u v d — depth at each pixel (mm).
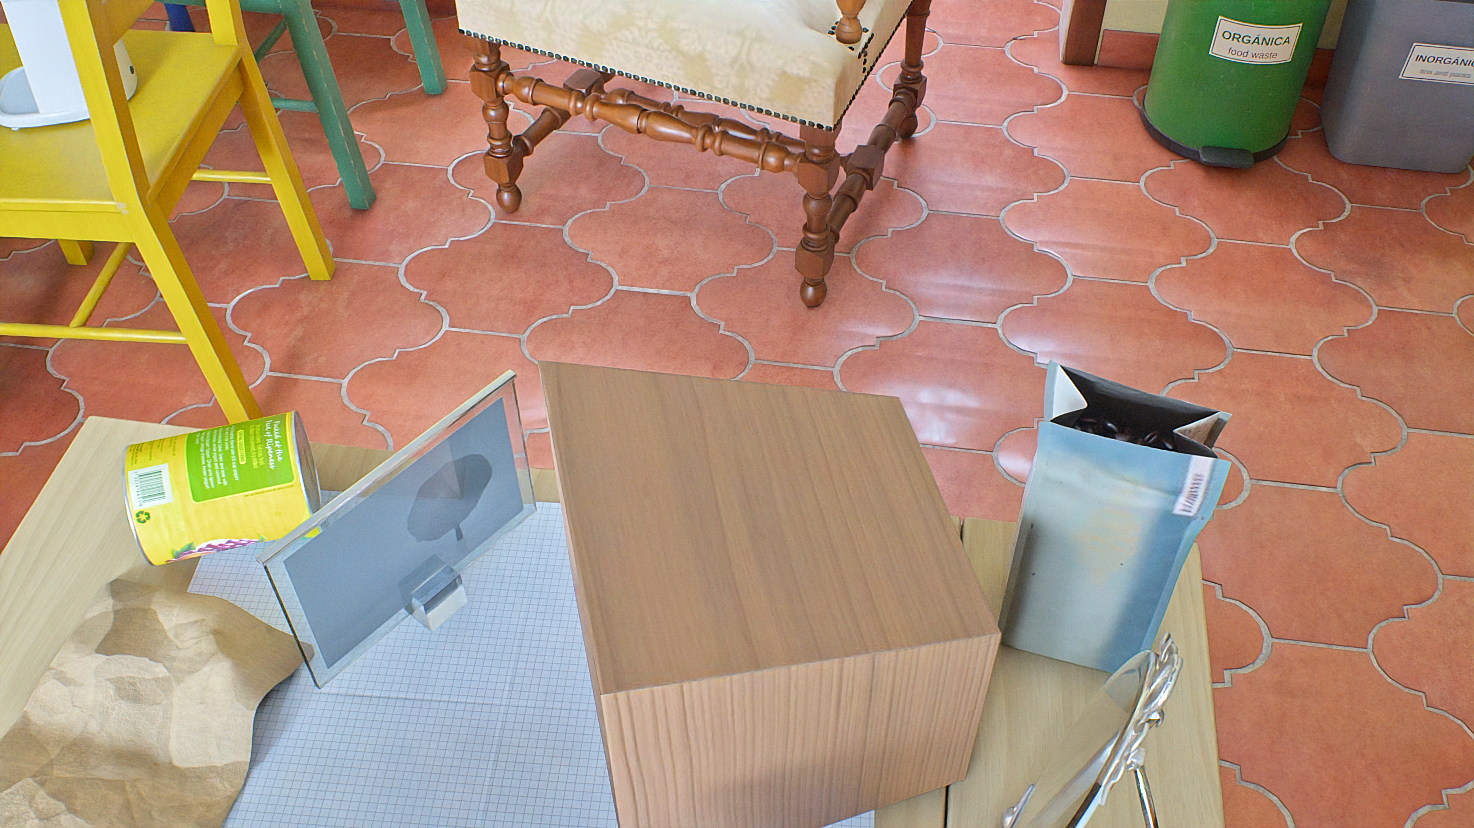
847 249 2340
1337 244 2350
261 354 2167
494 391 756
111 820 706
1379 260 2321
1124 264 2313
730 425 689
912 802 729
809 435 699
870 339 2186
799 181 2048
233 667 760
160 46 1957
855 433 709
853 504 671
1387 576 1861
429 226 2385
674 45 1975
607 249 2341
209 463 797
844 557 644
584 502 626
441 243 2354
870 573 640
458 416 741
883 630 617
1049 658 791
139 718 758
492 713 766
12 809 707
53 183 1734
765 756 640
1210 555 1887
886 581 639
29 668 786
